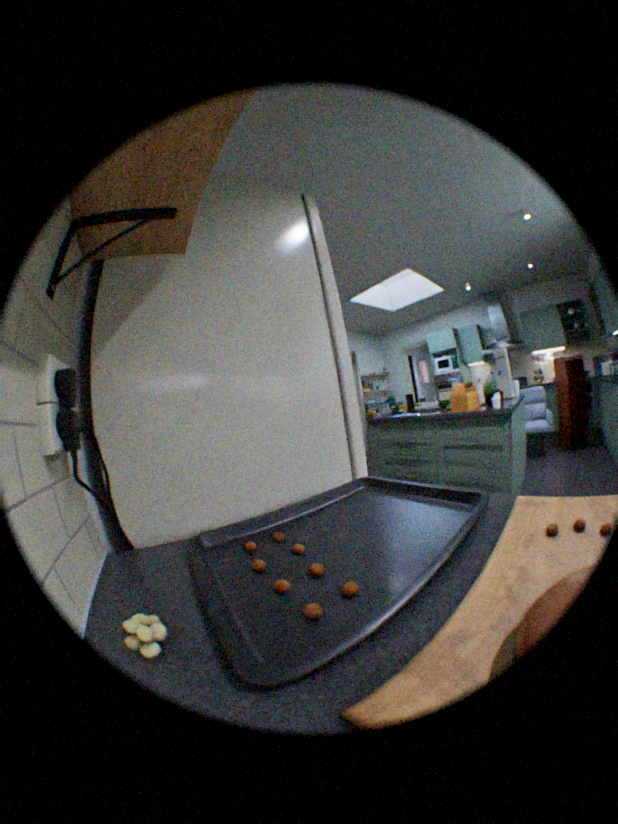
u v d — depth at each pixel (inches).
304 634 5.58
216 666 3.86
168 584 8.20
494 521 9.38
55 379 6.82
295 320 21.27
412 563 8.54
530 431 85.75
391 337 221.29
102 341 11.95
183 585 8.33
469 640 3.17
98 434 11.62
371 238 77.16
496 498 11.56
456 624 4.00
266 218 20.17
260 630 5.81
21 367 4.18
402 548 9.93
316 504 17.13
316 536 12.87
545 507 7.29
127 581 7.59
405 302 154.93
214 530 13.17
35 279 3.92
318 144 31.88
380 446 84.54
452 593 5.96
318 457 21.48
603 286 31.63
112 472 11.96
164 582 8.30
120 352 12.83
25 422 4.50
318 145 32.23
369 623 5.12
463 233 67.38
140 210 8.05
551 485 54.36
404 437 75.22
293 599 7.59
